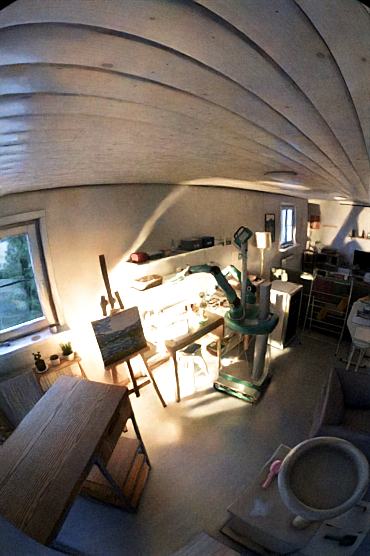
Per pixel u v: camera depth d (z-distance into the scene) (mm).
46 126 507
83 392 1205
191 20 186
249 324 1984
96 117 541
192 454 1688
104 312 1802
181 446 1778
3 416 1525
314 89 368
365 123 472
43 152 736
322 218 5871
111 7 131
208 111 581
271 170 1663
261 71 335
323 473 558
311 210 6047
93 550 730
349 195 3310
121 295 2391
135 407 2259
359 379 1414
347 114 454
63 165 1024
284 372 2634
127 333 1934
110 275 2256
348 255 5577
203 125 709
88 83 344
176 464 1592
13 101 304
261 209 4104
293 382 2438
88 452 815
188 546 496
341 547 392
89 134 670
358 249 5312
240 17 170
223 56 292
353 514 602
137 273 2484
